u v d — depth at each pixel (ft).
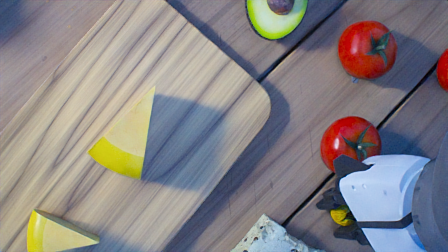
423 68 2.251
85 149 1.943
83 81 1.955
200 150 2.012
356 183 1.758
